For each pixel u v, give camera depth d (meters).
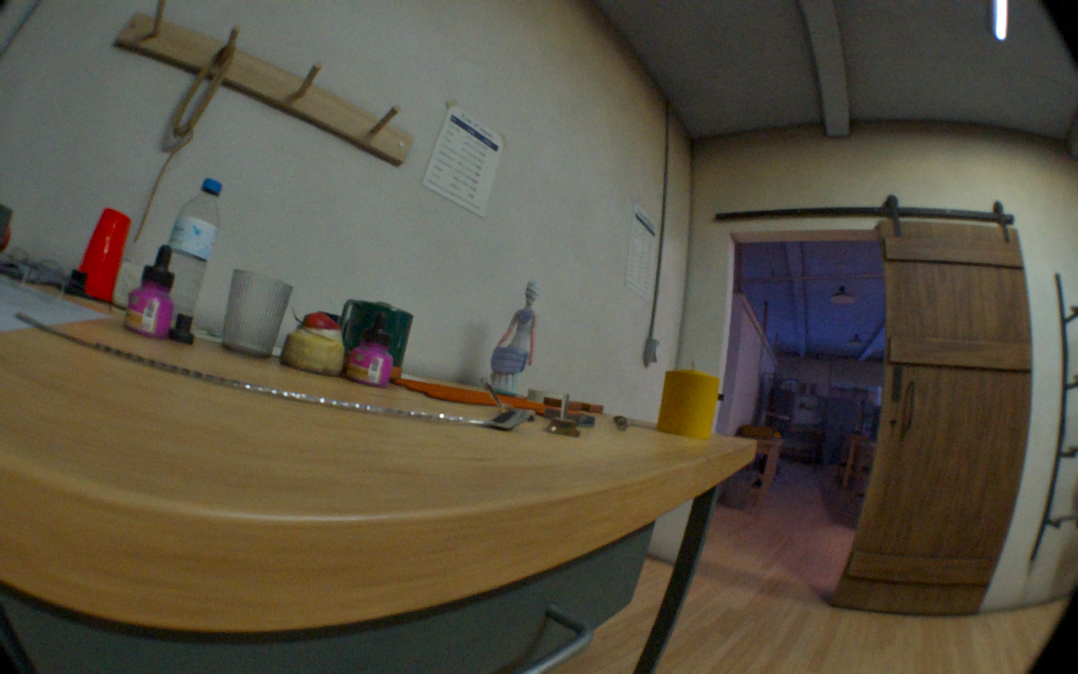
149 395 0.099
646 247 1.779
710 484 0.340
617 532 0.185
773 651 0.859
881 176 1.391
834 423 5.634
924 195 1.180
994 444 0.682
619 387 1.633
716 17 1.302
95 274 0.287
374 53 0.727
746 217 2.007
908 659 0.444
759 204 1.956
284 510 0.070
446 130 0.910
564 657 0.145
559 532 0.145
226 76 0.475
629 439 0.382
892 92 1.130
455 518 0.105
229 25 0.451
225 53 0.440
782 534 2.273
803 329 5.842
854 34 0.961
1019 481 0.475
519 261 1.139
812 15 0.942
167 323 0.240
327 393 0.261
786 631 0.978
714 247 2.127
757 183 1.982
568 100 1.292
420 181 0.871
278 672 0.077
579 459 0.225
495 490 0.132
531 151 1.155
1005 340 0.725
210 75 0.456
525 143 1.133
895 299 1.277
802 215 1.751
